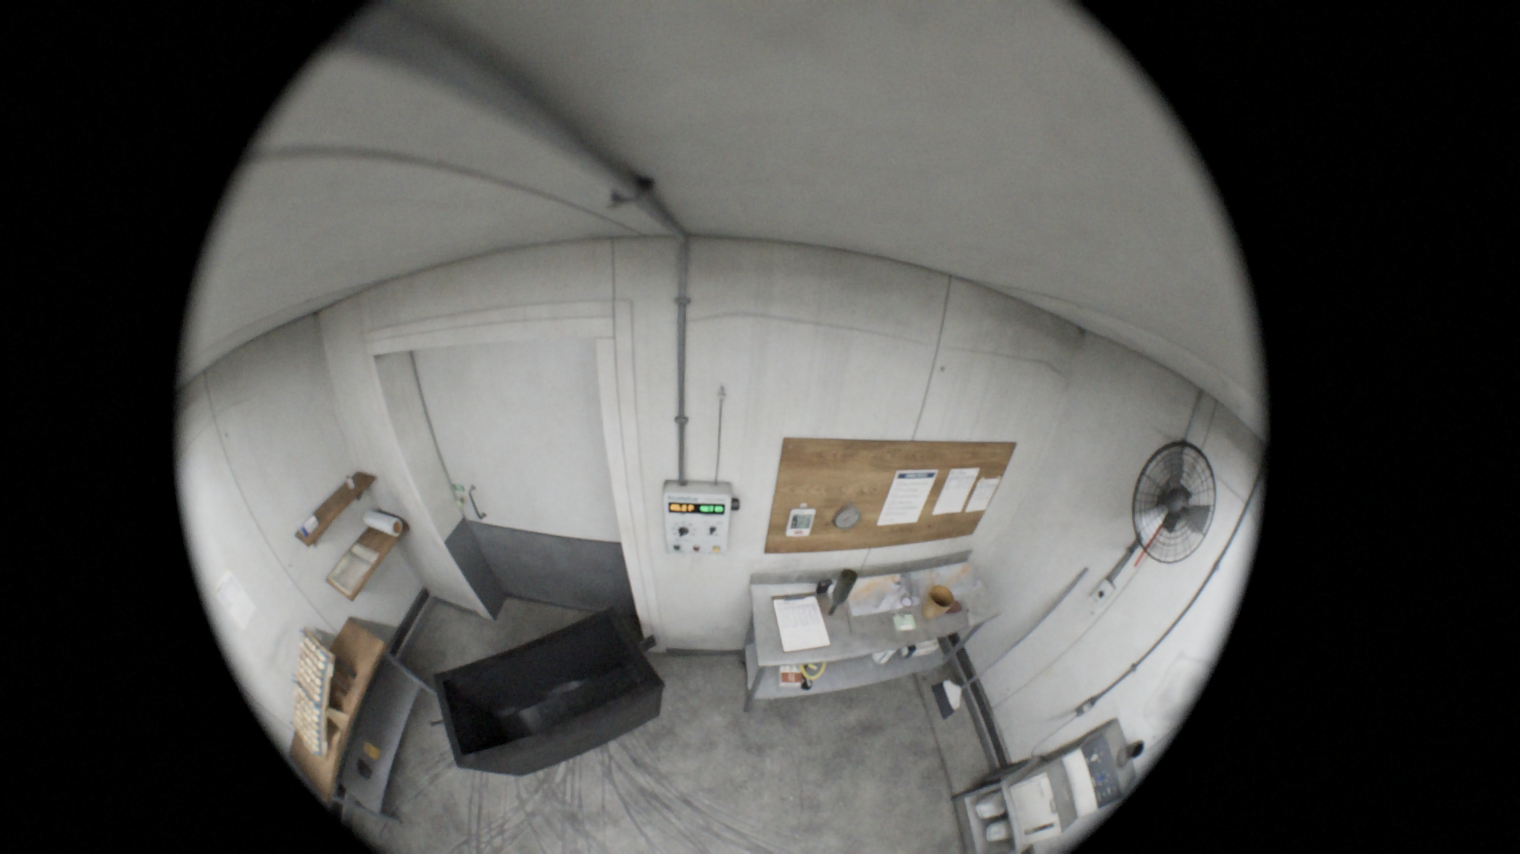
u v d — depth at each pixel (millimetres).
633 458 1206
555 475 1575
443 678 927
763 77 100
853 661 1612
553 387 1364
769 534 1383
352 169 70
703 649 1900
